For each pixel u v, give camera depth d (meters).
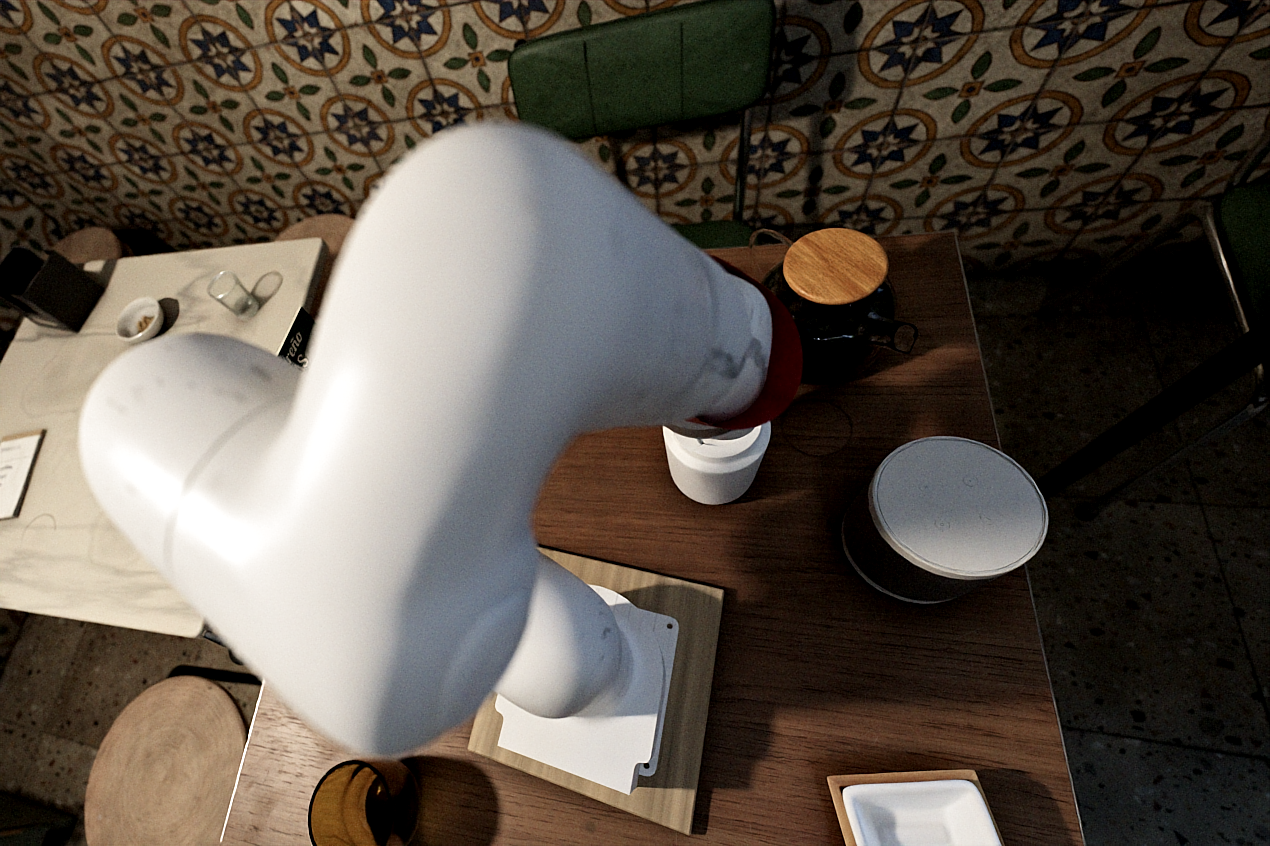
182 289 1.009
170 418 0.177
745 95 0.902
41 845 1.343
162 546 0.171
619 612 0.502
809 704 0.510
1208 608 1.017
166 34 1.173
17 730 1.601
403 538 0.131
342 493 0.133
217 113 1.327
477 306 0.122
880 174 1.179
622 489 0.637
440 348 0.123
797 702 0.514
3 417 1.003
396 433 0.127
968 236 1.277
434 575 0.134
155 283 1.038
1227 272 0.851
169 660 1.557
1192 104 0.967
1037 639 0.485
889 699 0.496
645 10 0.982
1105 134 1.034
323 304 1.309
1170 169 1.070
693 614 0.553
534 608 0.321
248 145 1.397
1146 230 1.190
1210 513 1.069
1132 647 1.024
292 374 0.197
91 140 1.470
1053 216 1.197
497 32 1.057
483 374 0.123
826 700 0.508
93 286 1.050
